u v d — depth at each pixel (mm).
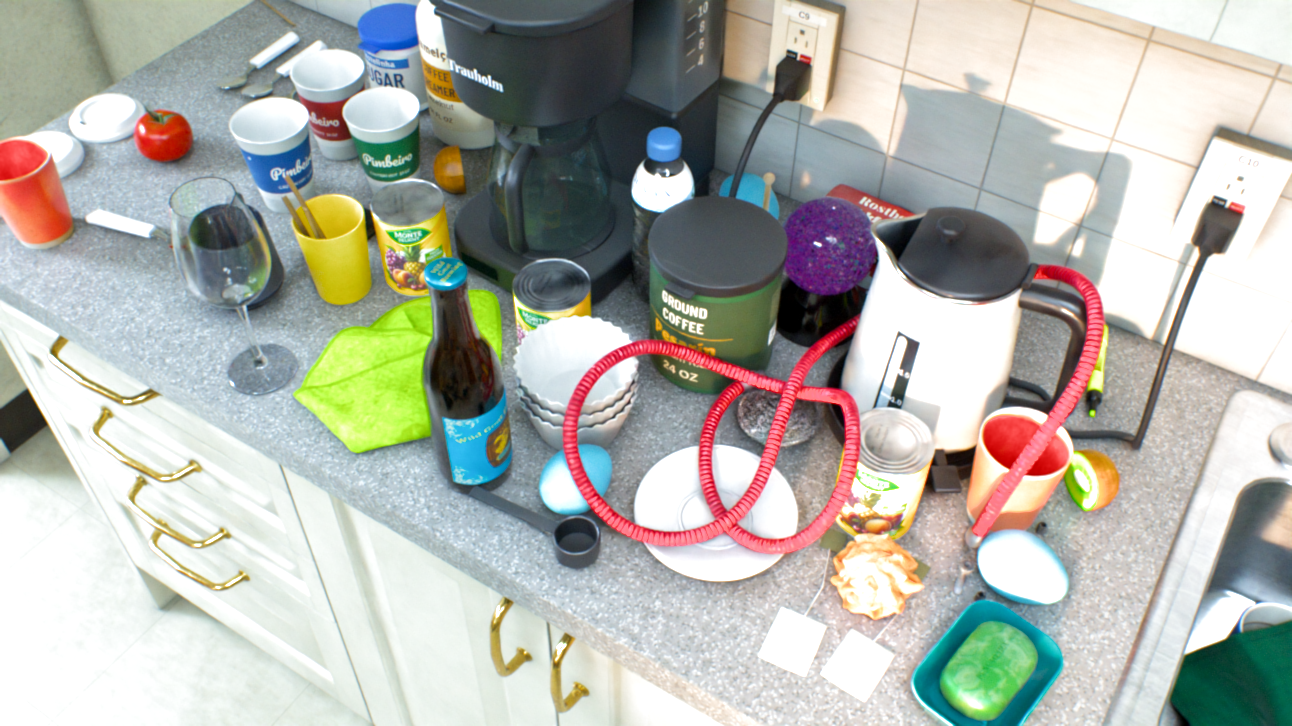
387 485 1094
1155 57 1042
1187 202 1084
